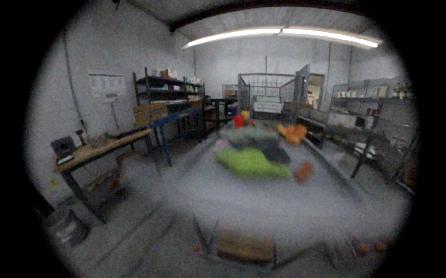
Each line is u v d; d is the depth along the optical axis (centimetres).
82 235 47.1
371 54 112.9
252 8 138.0
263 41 248.3
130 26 113.6
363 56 135.5
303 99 223.2
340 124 58.4
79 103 85.5
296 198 18.1
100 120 118.1
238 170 25.7
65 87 64.8
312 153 35.0
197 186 7.2
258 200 5.9
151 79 171.6
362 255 28.5
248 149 37.5
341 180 18.9
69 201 70.2
